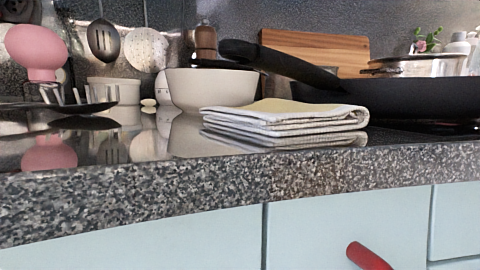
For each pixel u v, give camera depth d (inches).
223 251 7.48
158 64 27.39
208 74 15.29
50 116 13.23
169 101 23.24
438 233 10.32
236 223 7.50
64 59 17.34
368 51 36.22
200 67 24.78
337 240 8.84
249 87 16.66
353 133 10.08
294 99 18.05
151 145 7.31
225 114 10.87
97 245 6.35
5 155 6.20
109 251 6.46
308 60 33.05
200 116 15.03
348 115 11.59
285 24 32.86
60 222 5.31
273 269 8.13
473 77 12.76
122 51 27.28
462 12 41.88
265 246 8.10
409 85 13.00
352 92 14.03
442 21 40.98
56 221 5.29
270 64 9.40
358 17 36.24
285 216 8.03
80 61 26.28
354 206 8.89
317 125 10.10
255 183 6.63
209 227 7.23
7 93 24.99
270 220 7.88
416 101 13.18
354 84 13.86
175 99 16.70
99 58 25.70
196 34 24.45
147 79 28.37
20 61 16.41
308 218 8.33
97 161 5.73
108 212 5.56
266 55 9.06
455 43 39.59
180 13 28.61
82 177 5.31
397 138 9.22
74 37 25.90
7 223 5.06
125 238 6.53
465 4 41.80
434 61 25.70
